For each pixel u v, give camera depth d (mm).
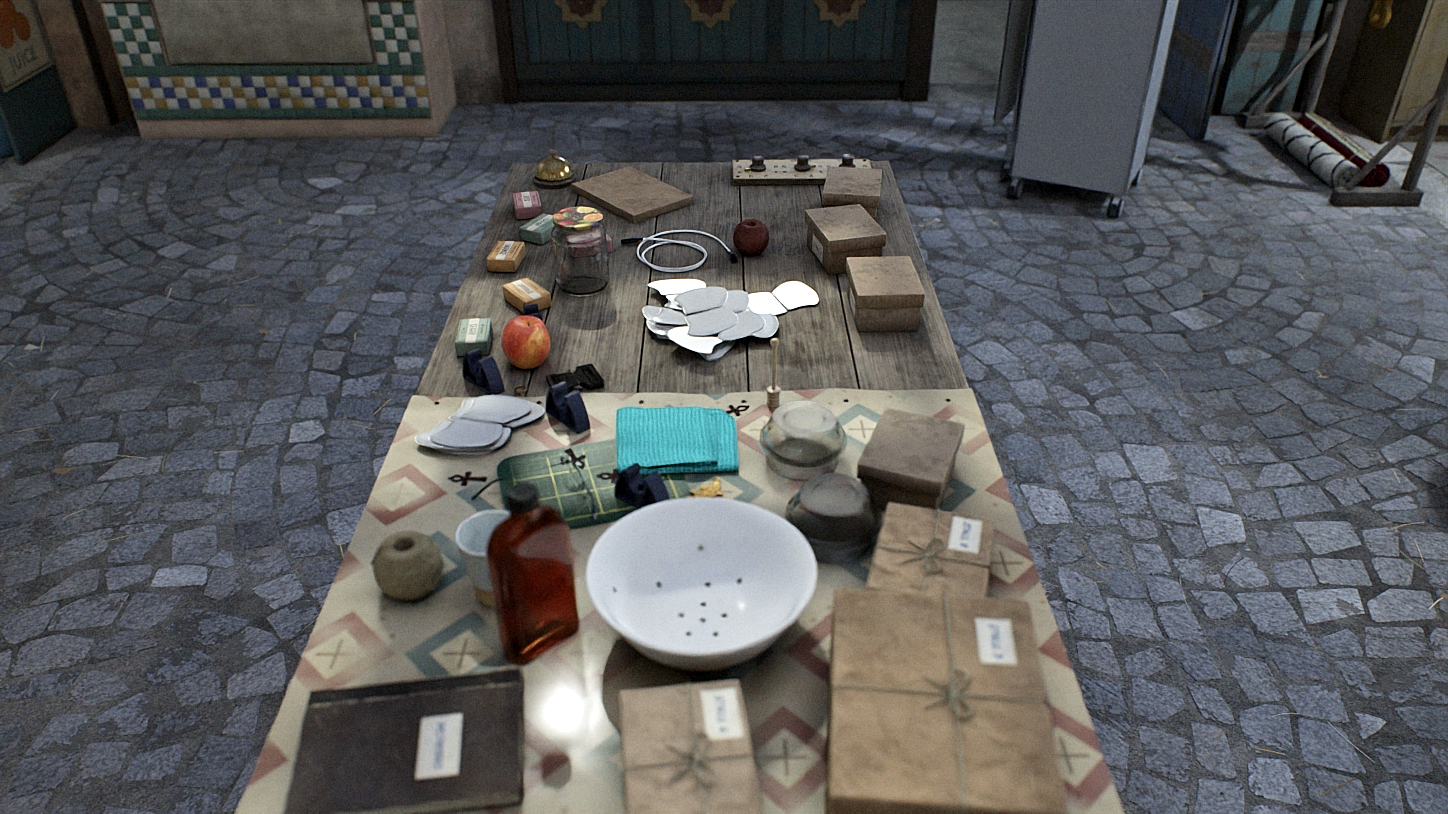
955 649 1071
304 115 4754
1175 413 3003
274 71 4649
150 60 4621
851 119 4997
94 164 4571
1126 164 3971
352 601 1286
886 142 4750
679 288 1904
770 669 1196
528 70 5092
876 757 965
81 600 2411
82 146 4748
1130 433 2924
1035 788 937
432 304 3543
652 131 4884
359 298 3578
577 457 1514
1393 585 2438
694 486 1466
